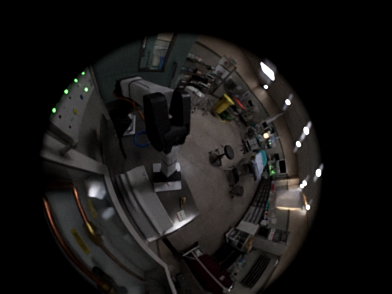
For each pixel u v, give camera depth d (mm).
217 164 1900
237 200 2138
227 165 2070
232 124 2754
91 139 210
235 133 2680
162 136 129
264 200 2058
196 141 1735
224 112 2288
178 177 541
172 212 522
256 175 1333
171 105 123
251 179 2785
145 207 443
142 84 81
